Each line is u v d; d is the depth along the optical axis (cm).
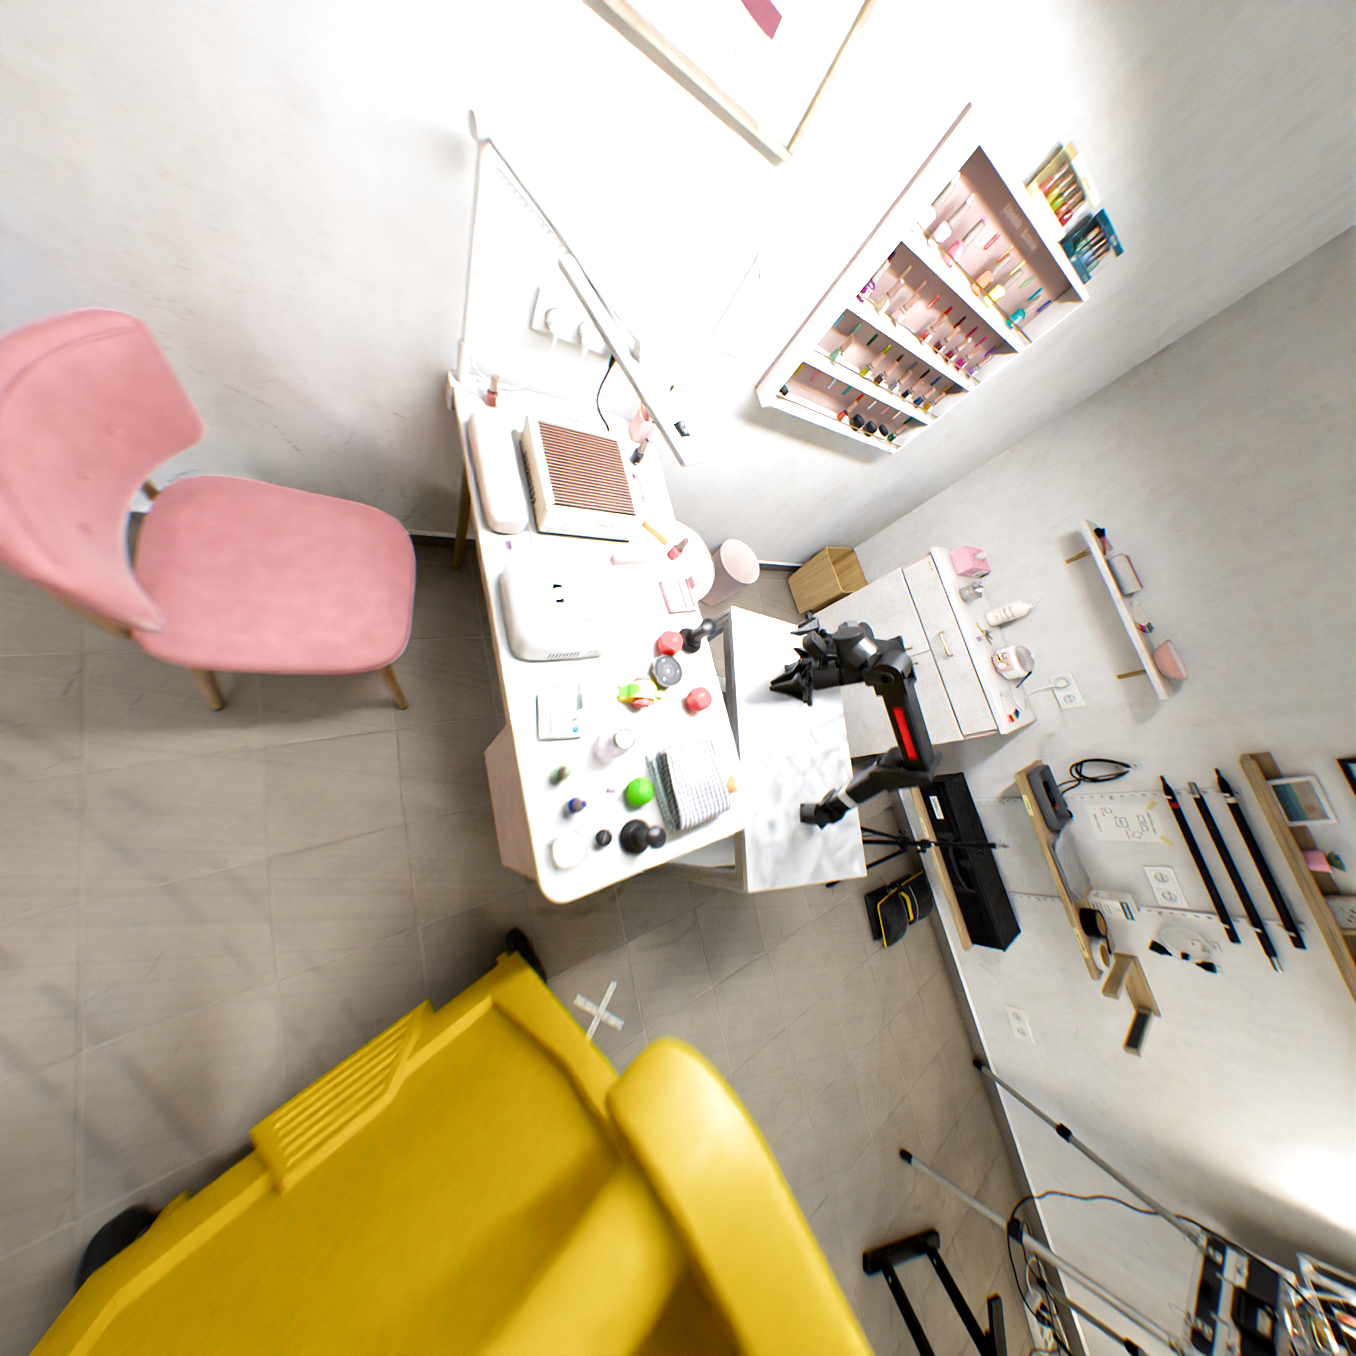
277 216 67.1
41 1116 83.5
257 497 91.6
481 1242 45.0
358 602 96.2
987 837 214.3
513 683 82.2
